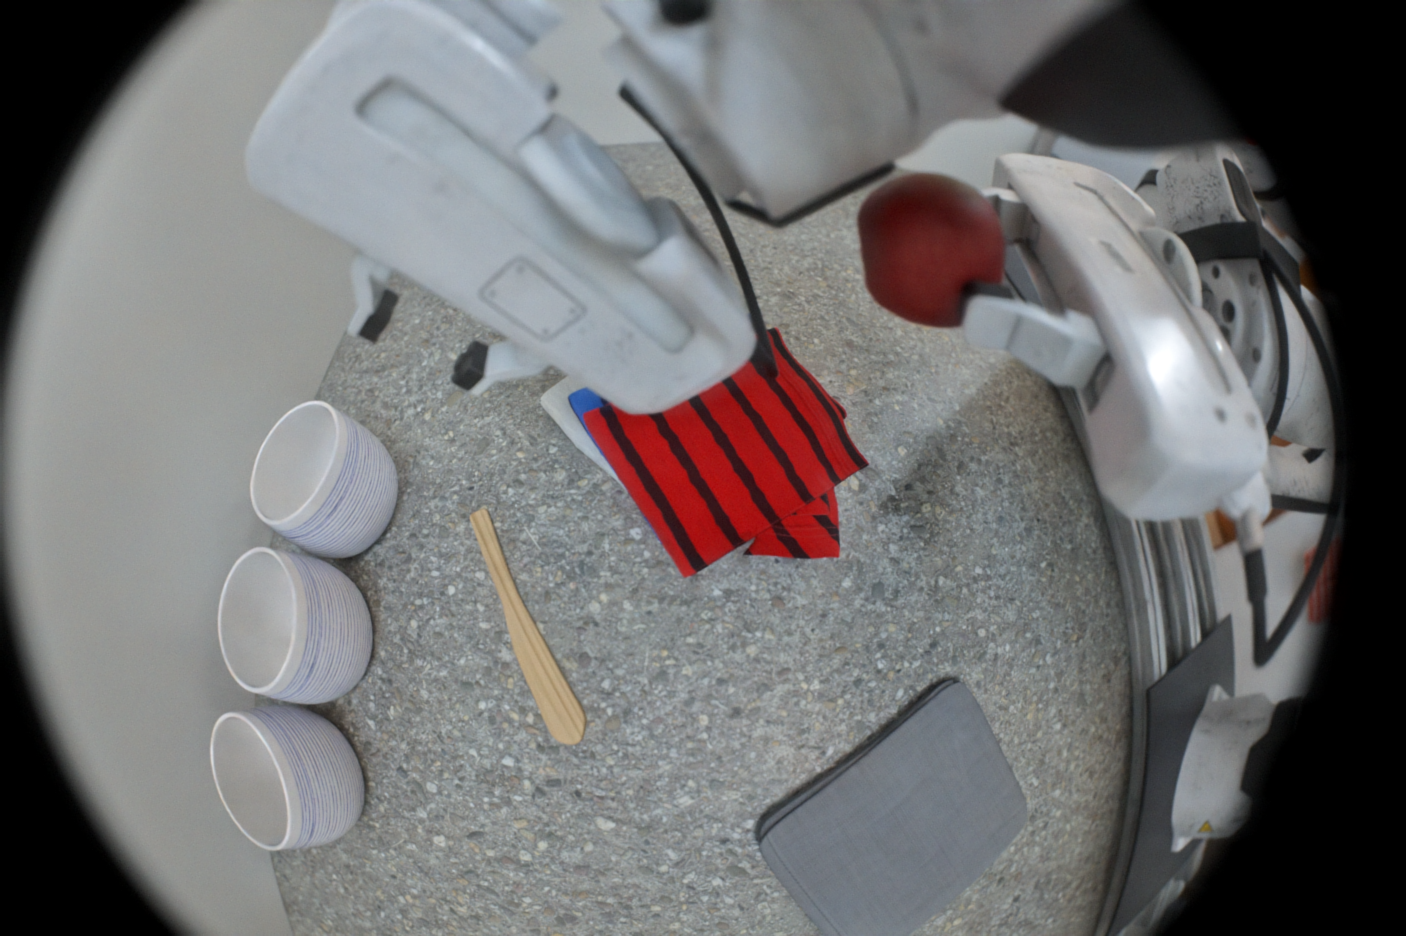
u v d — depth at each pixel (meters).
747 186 0.101
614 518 0.268
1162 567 0.227
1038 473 0.278
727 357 0.163
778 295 0.354
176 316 0.140
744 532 0.253
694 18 0.050
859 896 0.147
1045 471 0.279
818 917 0.144
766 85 0.060
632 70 0.069
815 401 0.282
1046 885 0.124
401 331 0.347
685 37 0.054
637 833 0.185
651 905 0.162
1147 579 0.200
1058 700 0.198
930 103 0.061
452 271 0.114
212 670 0.163
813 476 0.267
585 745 0.209
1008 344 0.106
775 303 0.349
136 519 0.117
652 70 0.068
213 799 0.112
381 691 0.215
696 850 0.180
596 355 0.161
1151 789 0.112
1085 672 0.203
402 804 0.182
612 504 0.272
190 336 0.158
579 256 0.123
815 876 0.157
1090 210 0.095
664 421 0.268
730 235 0.192
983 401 0.308
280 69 0.137
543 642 0.230
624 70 0.069
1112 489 0.076
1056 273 0.111
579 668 0.229
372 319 0.130
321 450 0.257
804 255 0.382
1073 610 0.227
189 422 0.168
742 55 0.055
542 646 0.229
